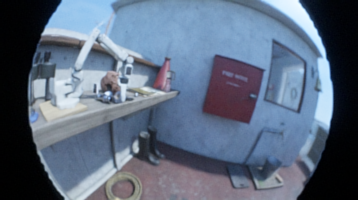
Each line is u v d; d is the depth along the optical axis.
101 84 0.422
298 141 0.891
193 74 1.253
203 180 0.912
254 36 0.971
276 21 0.798
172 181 0.846
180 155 1.288
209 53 1.166
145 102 0.483
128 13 1.374
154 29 1.297
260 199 0.538
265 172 0.858
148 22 1.305
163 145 1.425
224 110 0.999
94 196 0.376
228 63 0.927
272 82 2.114
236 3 0.936
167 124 1.437
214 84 0.992
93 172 0.510
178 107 1.360
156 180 0.815
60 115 0.133
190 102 1.310
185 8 1.139
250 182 0.845
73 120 0.152
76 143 0.392
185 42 1.219
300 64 1.007
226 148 1.263
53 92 0.128
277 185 0.617
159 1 1.208
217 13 1.046
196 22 1.140
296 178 0.540
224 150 1.274
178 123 1.392
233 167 1.119
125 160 0.934
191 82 1.273
